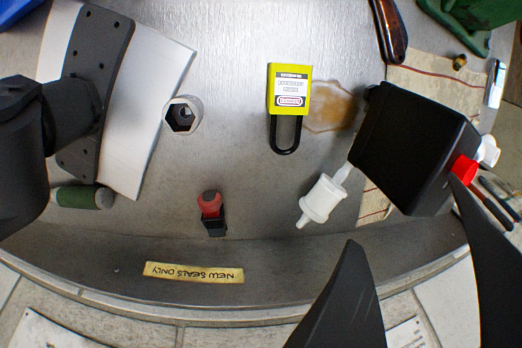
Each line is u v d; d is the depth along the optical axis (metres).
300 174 0.227
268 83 0.158
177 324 0.197
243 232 0.275
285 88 0.151
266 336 0.194
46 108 0.074
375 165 0.139
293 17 0.132
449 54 0.144
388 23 0.121
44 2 0.061
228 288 0.211
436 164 0.085
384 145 0.131
